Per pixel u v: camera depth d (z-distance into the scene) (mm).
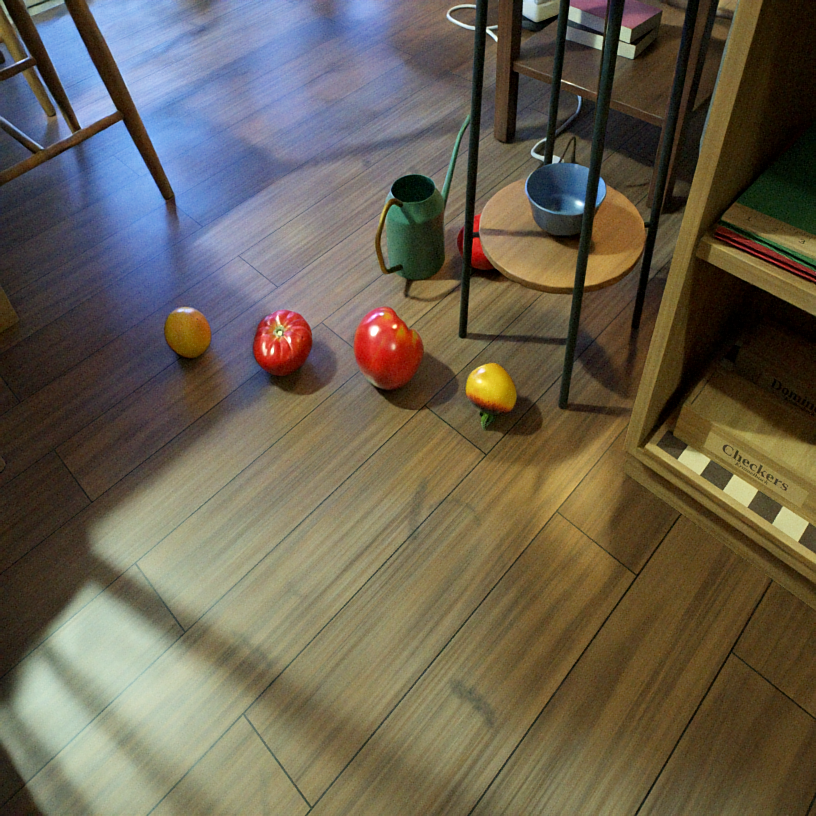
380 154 1458
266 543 894
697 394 816
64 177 1475
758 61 549
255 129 1553
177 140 1543
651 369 767
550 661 778
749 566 835
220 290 1213
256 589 854
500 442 972
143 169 1476
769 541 768
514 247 943
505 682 767
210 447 997
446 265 1219
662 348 739
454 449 969
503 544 873
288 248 1276
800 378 824
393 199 1087
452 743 731
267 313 1169
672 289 690
